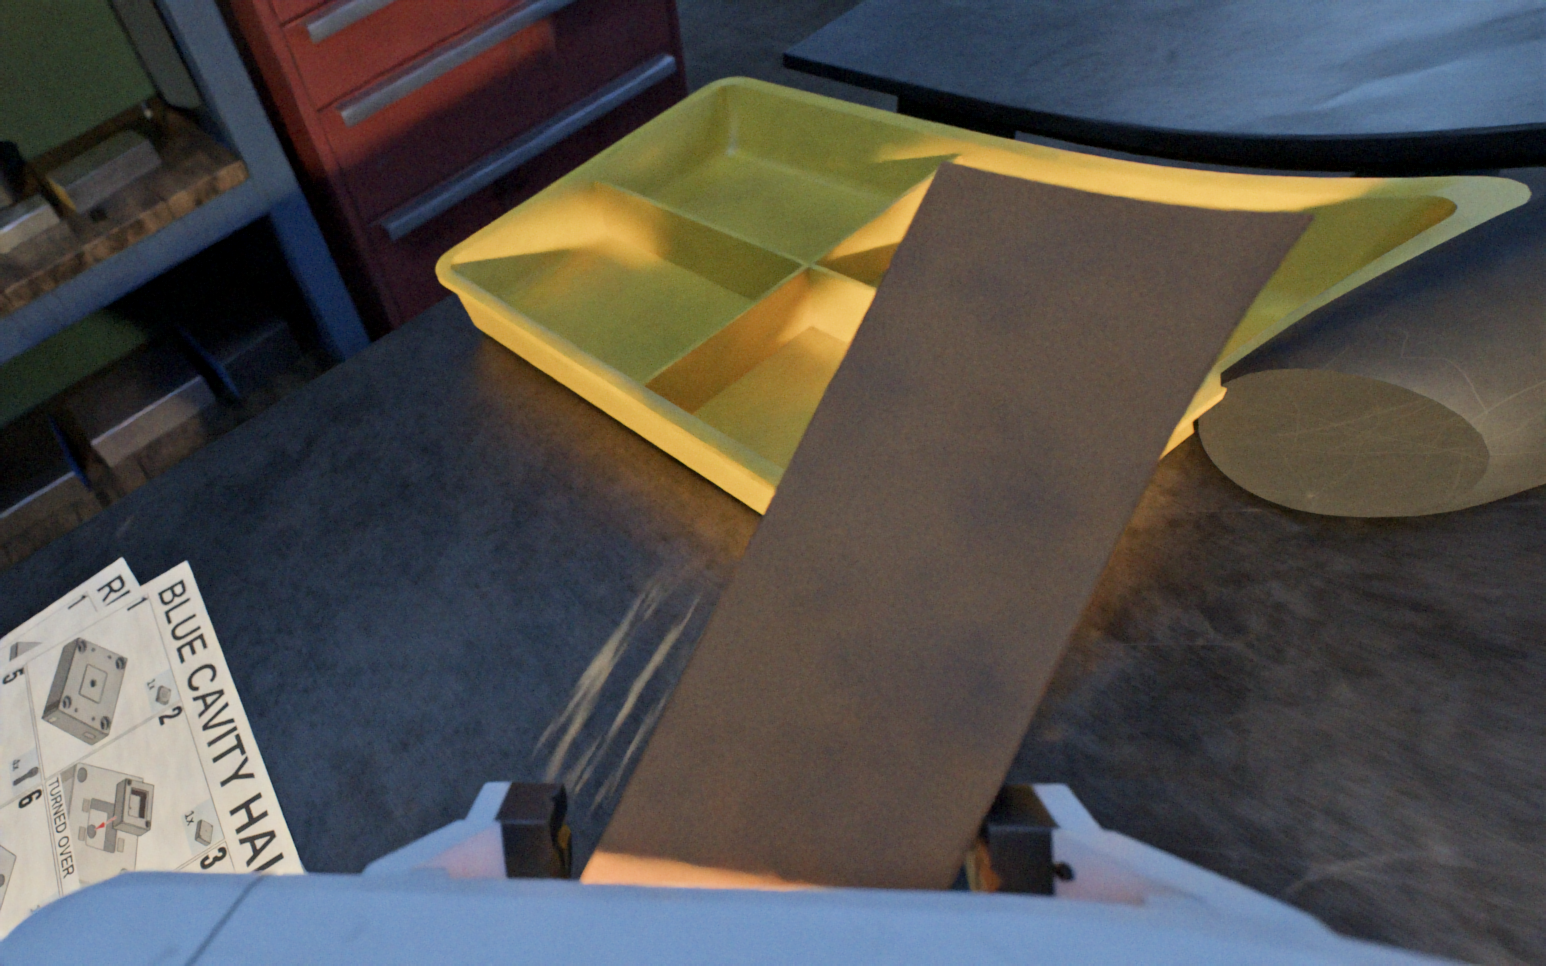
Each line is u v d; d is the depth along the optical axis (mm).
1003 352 157
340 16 1322
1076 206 158
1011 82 472
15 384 1868
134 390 1698
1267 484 300
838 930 105
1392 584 284
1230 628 284
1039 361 154
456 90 1505
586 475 403
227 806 342
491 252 486
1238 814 253
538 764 319
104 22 1628
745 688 159
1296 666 274
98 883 136
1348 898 240
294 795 338
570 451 416
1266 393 285
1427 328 268
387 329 1729
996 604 148
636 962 104
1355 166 432
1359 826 248
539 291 500
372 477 443
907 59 516
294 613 398
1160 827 255
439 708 345
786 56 562
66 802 365
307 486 452
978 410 156
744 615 162
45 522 1610
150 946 119
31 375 1875
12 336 1355
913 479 157
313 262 1531
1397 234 329
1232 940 99
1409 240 313
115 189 1441
